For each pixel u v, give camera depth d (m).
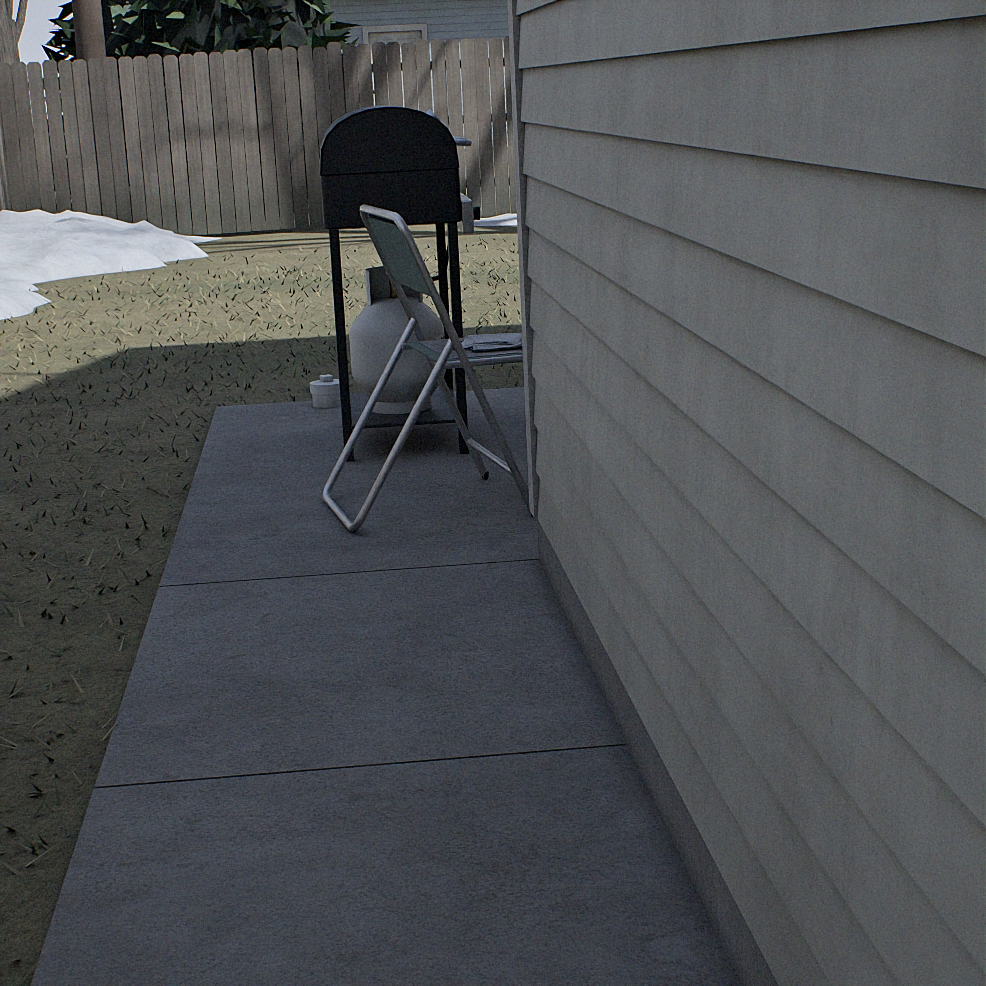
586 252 3.053
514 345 4.643
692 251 2.196
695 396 2.210
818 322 1.642
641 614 2.755
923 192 1.336
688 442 2.293
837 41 1.530
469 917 2.415
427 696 3.299
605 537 3.102
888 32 1.393
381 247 4.816
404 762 2.986
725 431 2.047
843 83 1.510
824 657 1.707
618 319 2.778
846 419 1.551
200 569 4.264
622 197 2.646
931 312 1.314
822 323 1.629
